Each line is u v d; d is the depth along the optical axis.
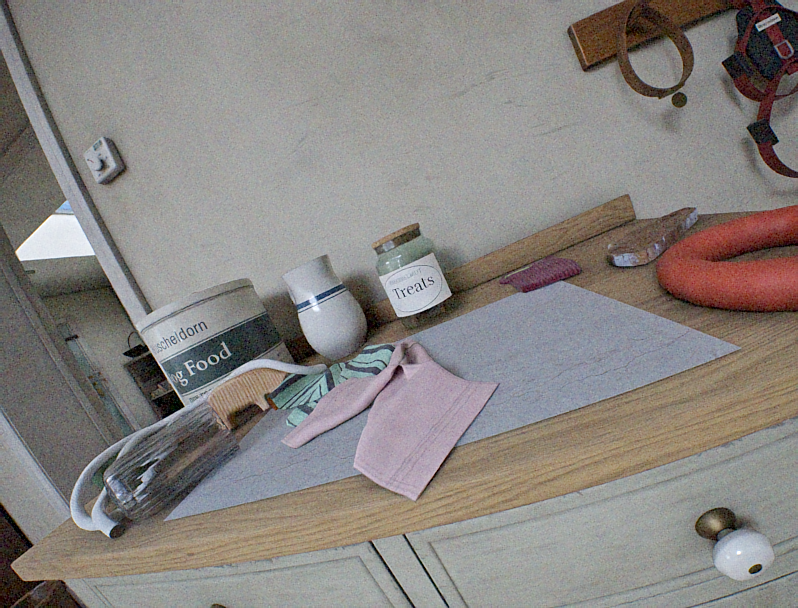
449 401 0.207
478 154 0.523
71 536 0.262
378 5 0.483
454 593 0.187
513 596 0.181
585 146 0.495
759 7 0.353
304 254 0.614
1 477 1.035
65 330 3.146
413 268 0.420
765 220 0.189
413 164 0.543
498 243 0.556
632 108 0.469
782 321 0.131
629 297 0.236
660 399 0.129
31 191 1.596
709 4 0.395
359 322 0.488
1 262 1.043
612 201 0.479
